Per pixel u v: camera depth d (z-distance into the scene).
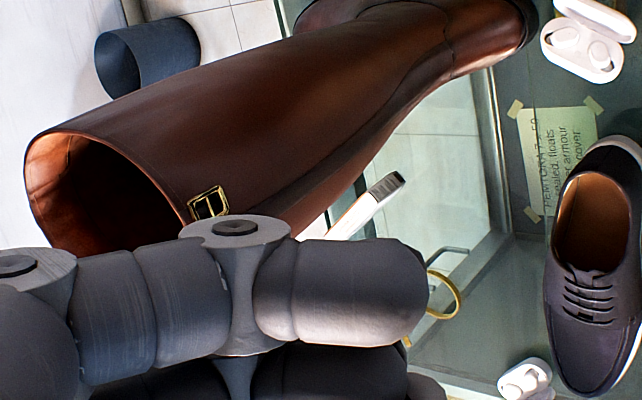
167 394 0.086
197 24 2.263
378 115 0.360
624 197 0.547
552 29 0.529
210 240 0.082
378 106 0.363
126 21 2.386
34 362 0.057
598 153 0.522
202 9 2.215
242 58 0.358
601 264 0.595
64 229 0.356
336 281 0.079
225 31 2.189
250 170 0.274
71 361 0.064
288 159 0.290
